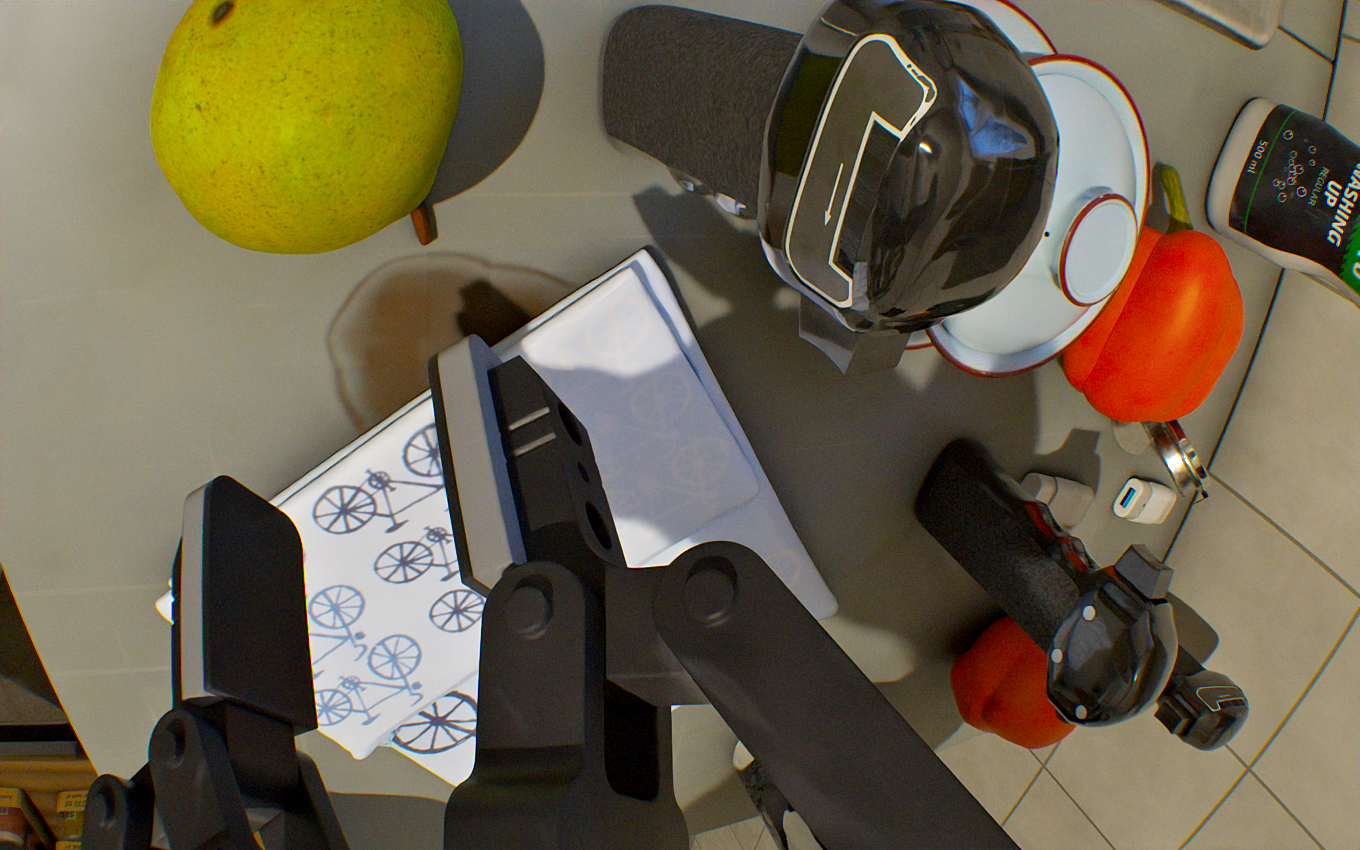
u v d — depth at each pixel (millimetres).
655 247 254
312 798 105
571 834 69
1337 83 348
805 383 303
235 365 221
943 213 112
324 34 133
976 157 108
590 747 77
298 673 117
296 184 142
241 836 85
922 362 320
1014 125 109
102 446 214
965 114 106
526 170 227
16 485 206
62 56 160
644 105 192
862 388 315
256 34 129
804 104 127
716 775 415
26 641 1116
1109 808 550
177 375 215
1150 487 432
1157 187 328
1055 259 207
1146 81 296
